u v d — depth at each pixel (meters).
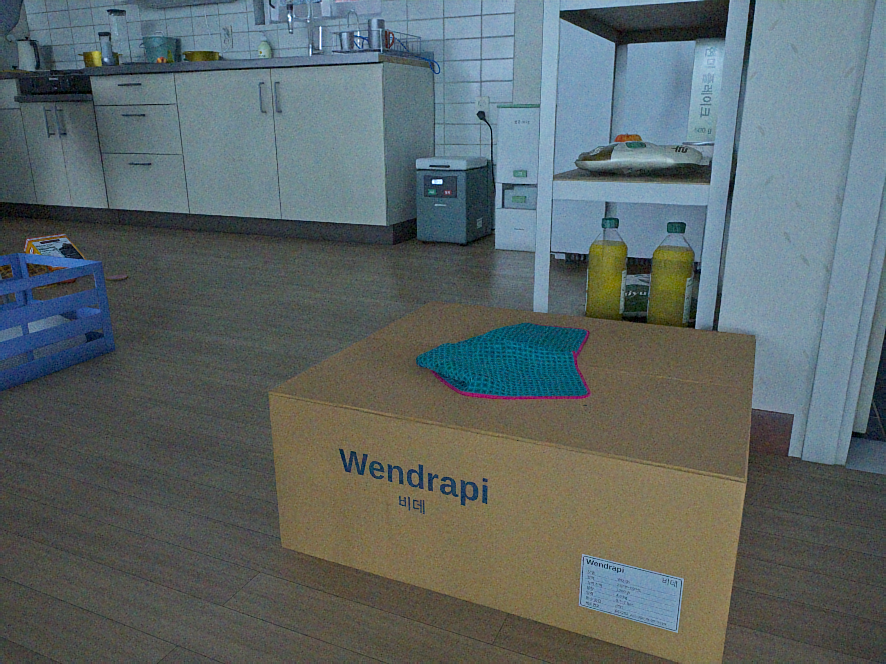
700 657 0.761
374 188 3.216
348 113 3.166
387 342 1.113
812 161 1.105
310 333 1.974
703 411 0.844
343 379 0.957
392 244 3.326
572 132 2.622
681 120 2.455
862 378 1.272
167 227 3.895
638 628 0.784
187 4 3.968
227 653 0.794
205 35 4.022
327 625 0.837
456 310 1.294
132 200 3.868
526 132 2.992
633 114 2.515
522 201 3.060
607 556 0.775
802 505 1.085
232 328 2.028
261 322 2.085
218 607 0.869
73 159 3.971
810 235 1.134
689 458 0.729
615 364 1.006
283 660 0.783
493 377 0.916
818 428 1.199
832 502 1.093
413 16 3.479
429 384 0.937
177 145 3.629
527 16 3.252
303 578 0.923
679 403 0.868
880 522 1.038
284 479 0.951
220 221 3.725
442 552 0.871
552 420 0.822
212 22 3.978
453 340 1.120
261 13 3.906
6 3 1.570
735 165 1.627
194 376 1.651
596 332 1.155
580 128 2.606
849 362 1.151
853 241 1.101
